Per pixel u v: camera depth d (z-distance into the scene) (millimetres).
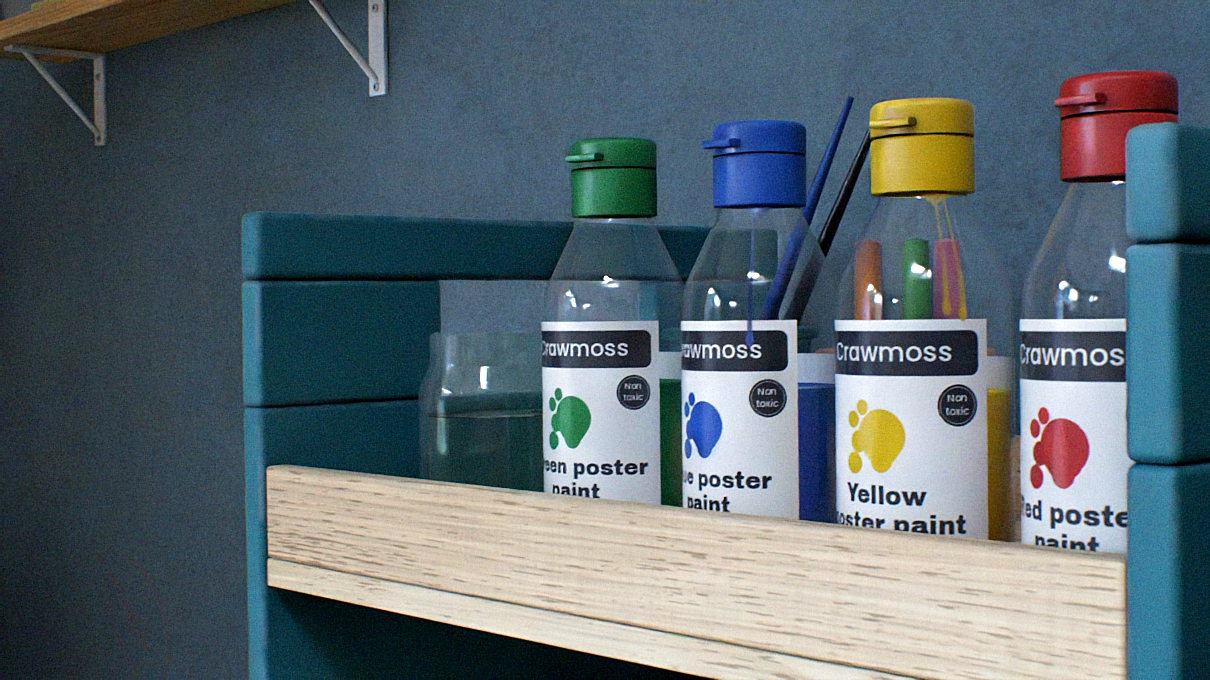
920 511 525
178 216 1496
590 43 1092
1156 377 411
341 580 679
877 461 531
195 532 1486
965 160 539
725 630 523
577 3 1100
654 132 1050
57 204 1677
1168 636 411
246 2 1345
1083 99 477
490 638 806
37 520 1728
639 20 1058
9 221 1763
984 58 870
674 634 541
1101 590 426
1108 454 469
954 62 884
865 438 535
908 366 525
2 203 1775
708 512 535
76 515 1660
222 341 1444
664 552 542
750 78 990
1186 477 411
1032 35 849
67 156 1658
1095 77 481
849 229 938
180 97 1489
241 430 1424
